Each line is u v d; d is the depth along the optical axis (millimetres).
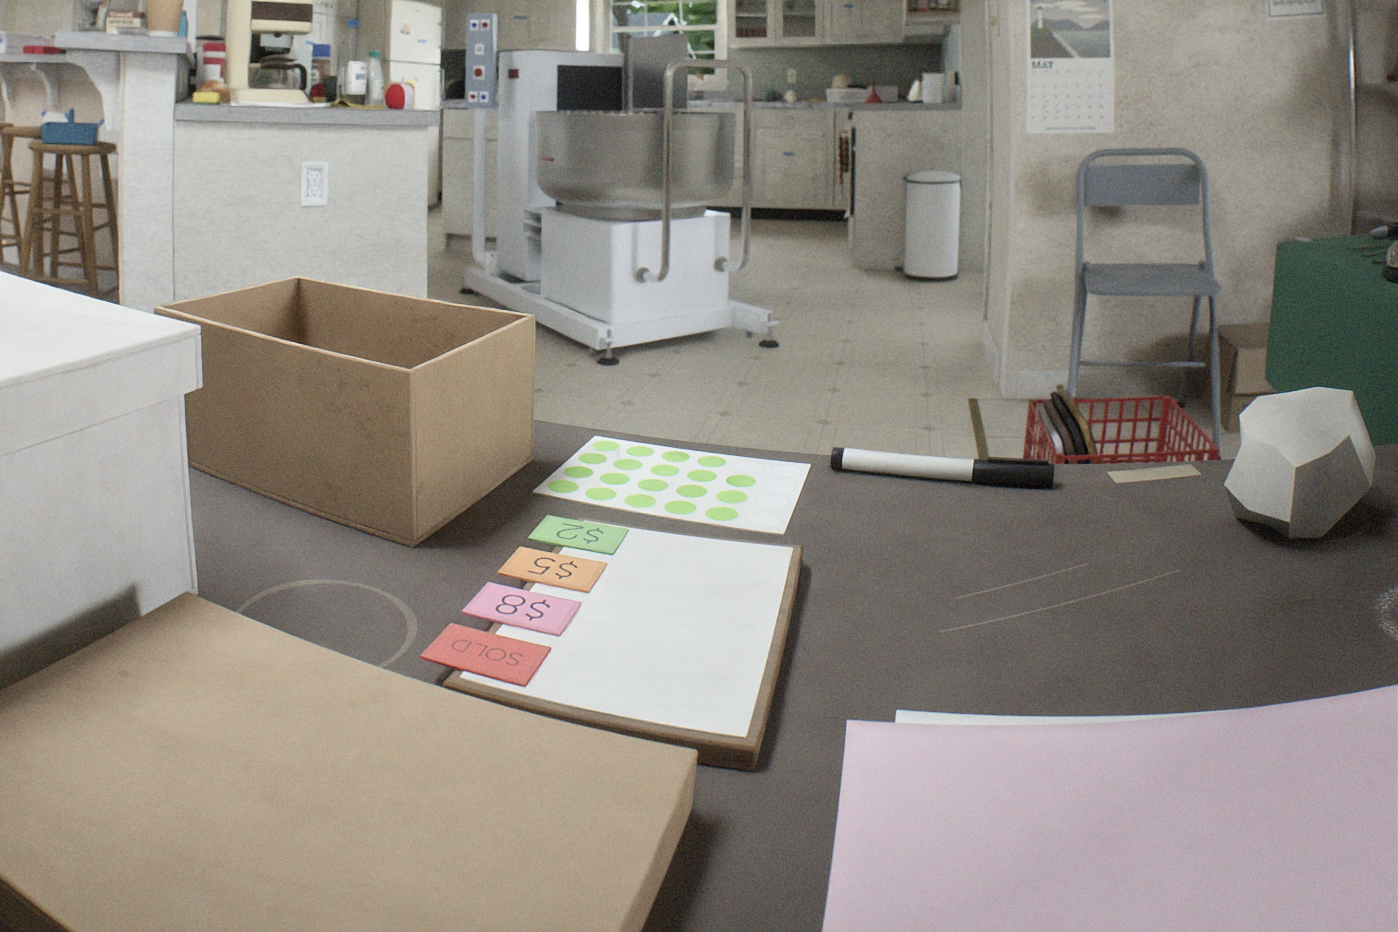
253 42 3713
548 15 7686
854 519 417
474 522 431
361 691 241
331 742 212
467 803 189
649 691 264
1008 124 2577
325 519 424
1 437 248
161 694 224
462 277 4405
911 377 2616
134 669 235
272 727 216
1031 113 2404
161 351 327
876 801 201
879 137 4526
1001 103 2764
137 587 300
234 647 259
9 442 251
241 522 410
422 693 243
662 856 175
